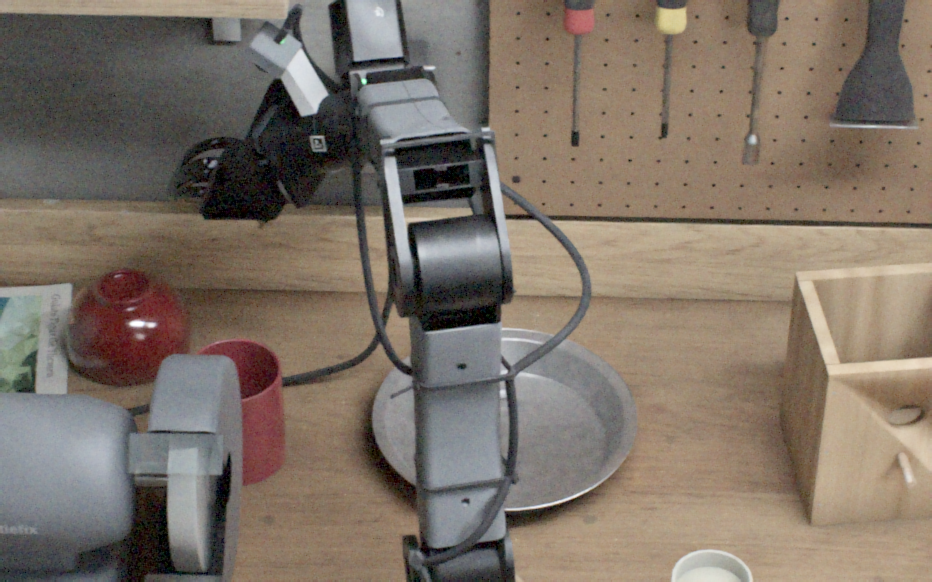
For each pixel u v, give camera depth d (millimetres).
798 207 2171
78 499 1831
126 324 2131
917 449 1978
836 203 2167
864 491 2003
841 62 2071
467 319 1703
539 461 2081
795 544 2006
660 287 2242
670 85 2091
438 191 1722
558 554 1996
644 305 2244
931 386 1935
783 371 2173
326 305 2243
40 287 2256
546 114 2115
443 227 1647
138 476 1877
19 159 2197
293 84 1954
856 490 2001
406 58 1957
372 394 2148
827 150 2130
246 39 2106
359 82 1842
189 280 2254
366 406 2135
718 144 2130
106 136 2177
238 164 1965
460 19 2086
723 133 2122
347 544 2004
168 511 1817
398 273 1641
